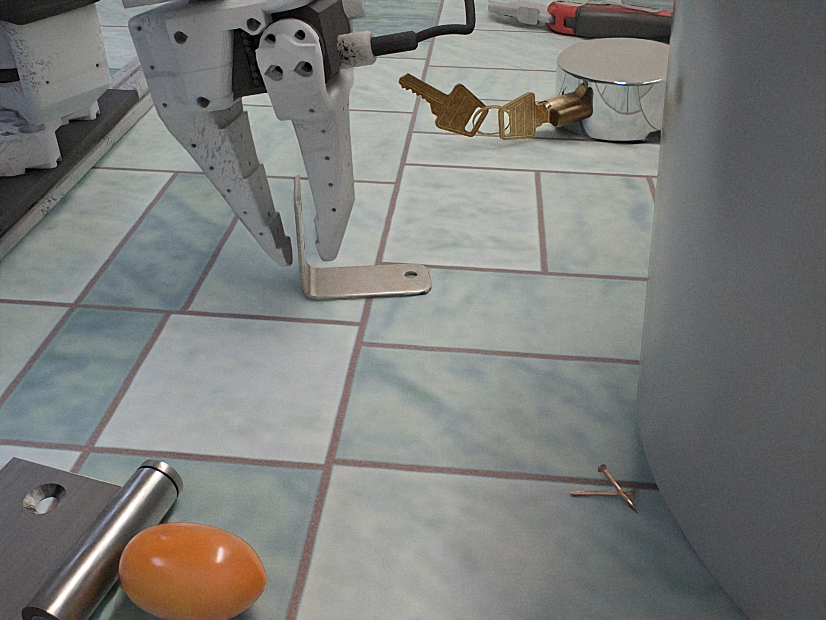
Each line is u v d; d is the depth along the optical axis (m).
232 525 0.226
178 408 0.266
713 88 0.160
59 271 0.334
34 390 0.272
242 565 0.191
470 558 0.218
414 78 0.412
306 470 0.244
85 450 0.250
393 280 0.326
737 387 0.174
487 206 0.385
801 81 0.133
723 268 0.168
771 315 0.156
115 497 0.218
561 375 0.282
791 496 0.168
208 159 0.289
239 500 0.234
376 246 0.353
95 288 0.324
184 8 0.253
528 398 0.272
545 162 0.426
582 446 0.253
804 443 0.159
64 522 0.223
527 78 0.534
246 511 0.231
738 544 0.190
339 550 0.220
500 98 0.503
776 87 0.139
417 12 0.662
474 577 0.213
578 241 0.358
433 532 0.225
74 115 0.393
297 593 0.209
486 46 0.589
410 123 0.468
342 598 0.207
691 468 0.202
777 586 0.182
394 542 0.222
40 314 0.309
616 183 0.407
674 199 0.190
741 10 0.145
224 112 0.285
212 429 0.258
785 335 0.154
